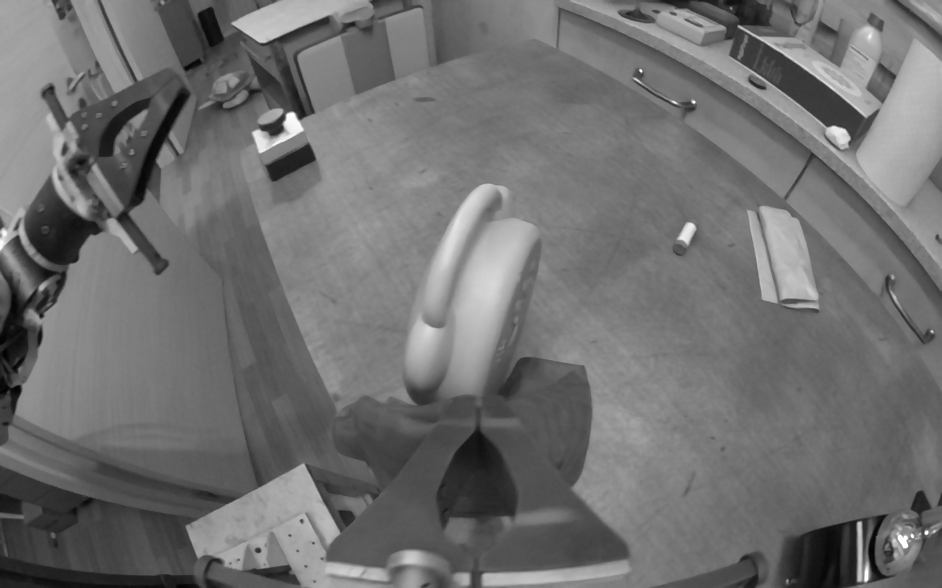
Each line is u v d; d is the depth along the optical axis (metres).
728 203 0.428
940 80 0.170
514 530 0.098
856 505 0.213
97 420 0.458
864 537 0.136
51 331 0.405
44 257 0.144
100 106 0.149
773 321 0.335
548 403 0.228
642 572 0.227
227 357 1.187
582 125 0.514
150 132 0.171
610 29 0.641
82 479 0.419
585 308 0.356
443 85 0.589
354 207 0.440
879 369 0.286
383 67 0.843
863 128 0.376
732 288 0.360
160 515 0.883
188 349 0.938
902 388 0.266
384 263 0.393
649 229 0.406
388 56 0.834
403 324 0.355
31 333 0.145
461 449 0.133
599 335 0.340
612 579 0.081
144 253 0.194
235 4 3.220
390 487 0.113
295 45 0.750
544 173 0.458
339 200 0.448
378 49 0.798
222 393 1.040
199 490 0.730
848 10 0.457
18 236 0.136
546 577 0.083
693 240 0.396
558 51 0.659
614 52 0.670
